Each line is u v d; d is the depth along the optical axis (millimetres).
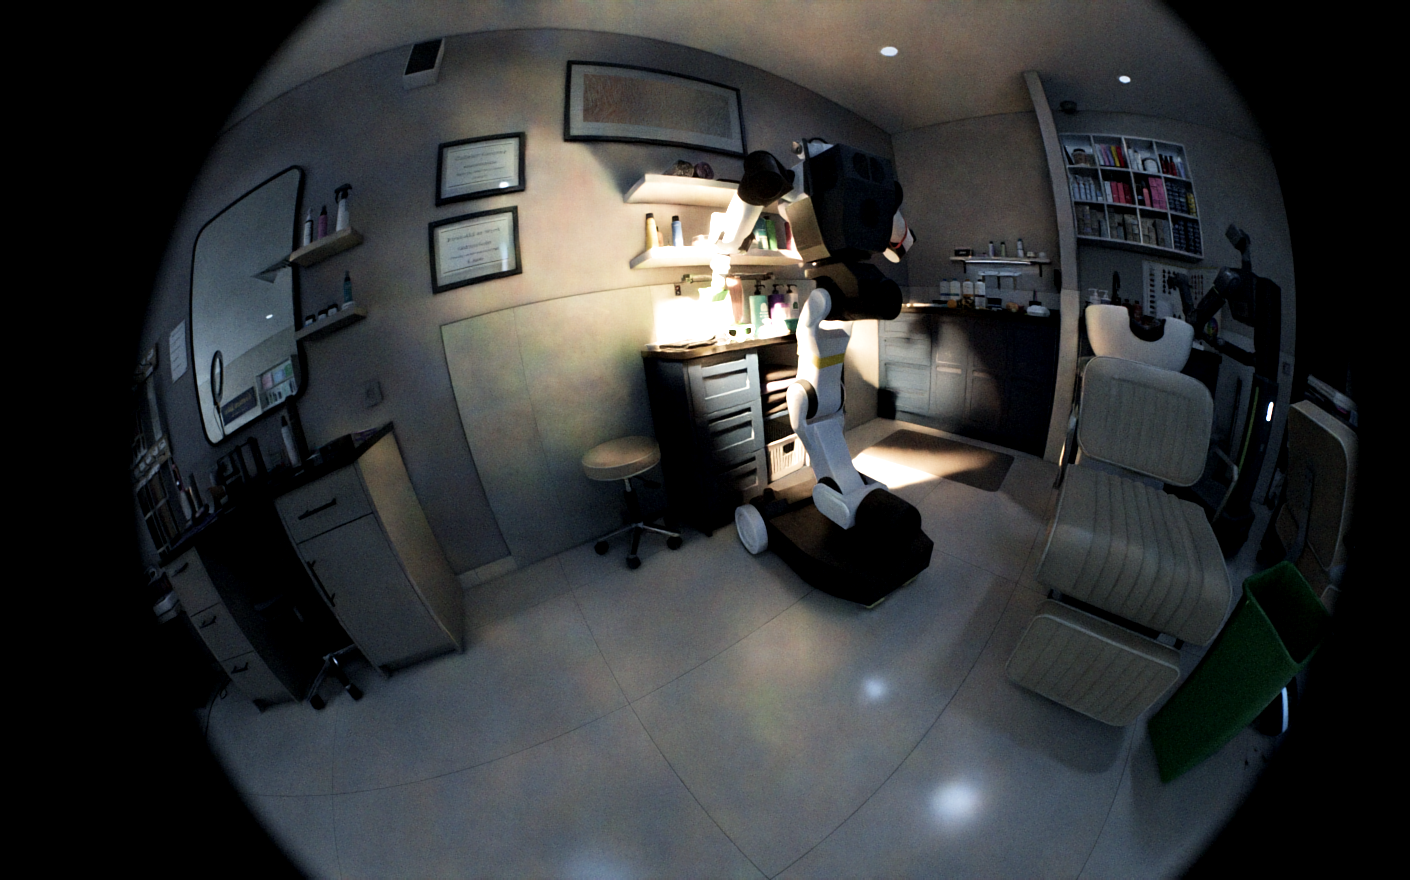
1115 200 996
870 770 559
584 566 1386
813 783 555
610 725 720
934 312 2124
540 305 1194
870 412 2750
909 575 1050
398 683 671
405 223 742
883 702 730
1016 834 275
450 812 344
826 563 1060
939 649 844
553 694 794
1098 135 835
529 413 1276
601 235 1264
